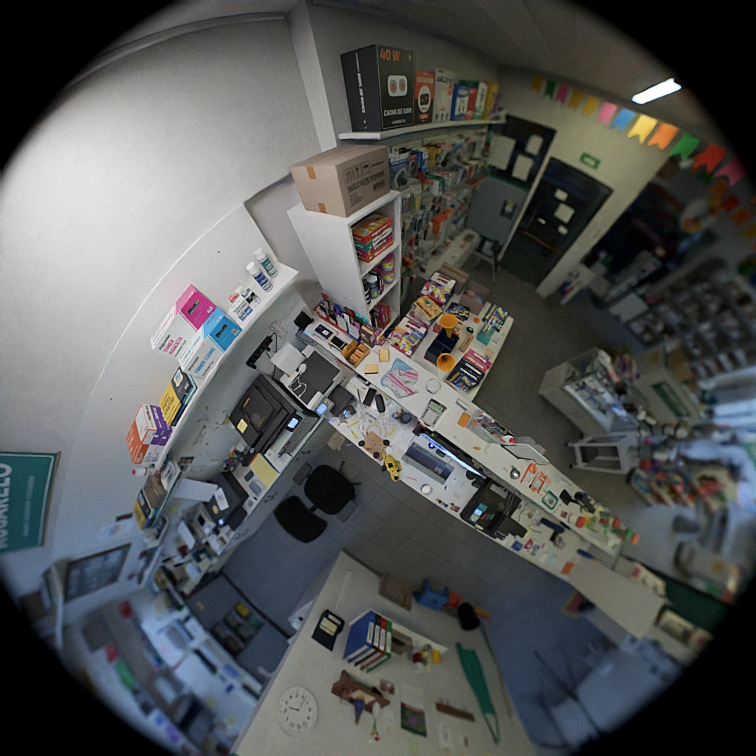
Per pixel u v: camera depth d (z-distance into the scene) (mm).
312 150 646
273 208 820
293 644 582
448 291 1764
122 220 272
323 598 1085
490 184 1844
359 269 944
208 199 490
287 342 1495
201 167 374
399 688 471
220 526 1311
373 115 450
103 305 353
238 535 1508
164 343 605
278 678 339
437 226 1815
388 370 1475
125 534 678
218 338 780
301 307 1480
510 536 1218
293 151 590
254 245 828
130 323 482
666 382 1344
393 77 307
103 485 507
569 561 998
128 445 596
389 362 1492
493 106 712
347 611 1057
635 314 2062
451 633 1143
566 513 972
